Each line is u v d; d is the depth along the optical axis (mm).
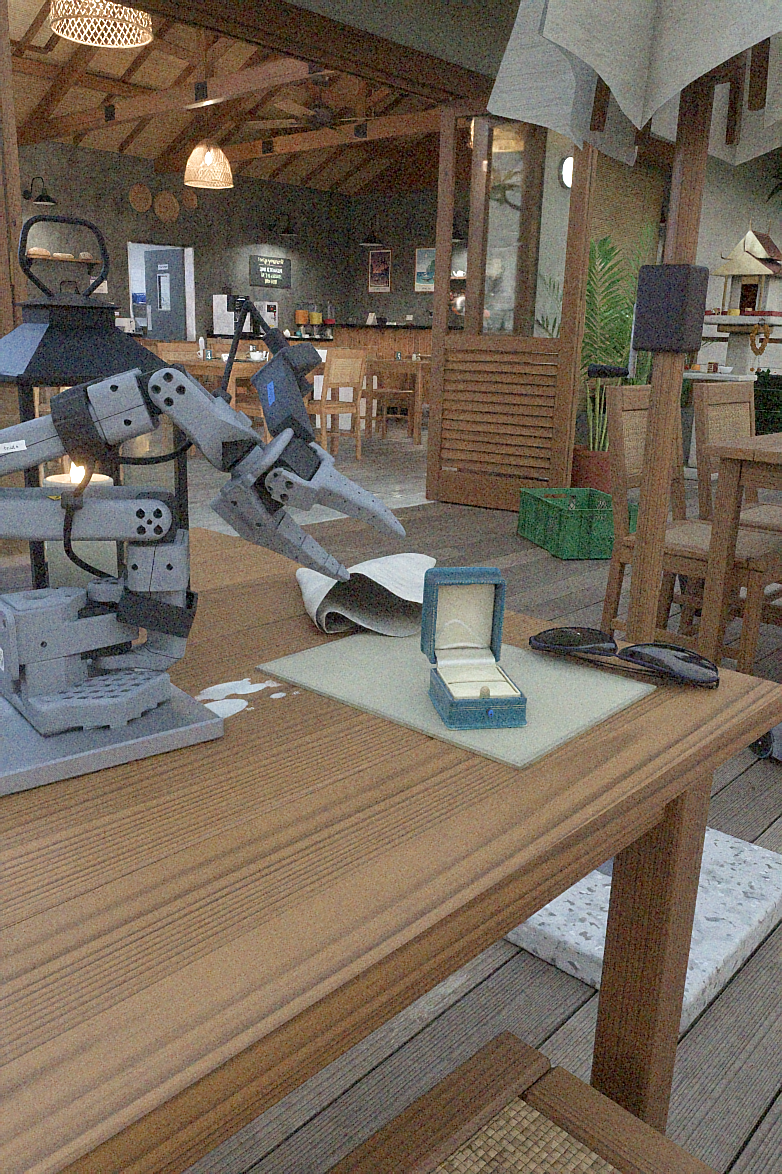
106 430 536
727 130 1470
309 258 14426
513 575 4006
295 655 715
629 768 549
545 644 713
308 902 411
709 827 1843
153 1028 335
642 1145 647
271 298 14034
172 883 422
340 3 4444
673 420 1473
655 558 1530
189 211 12699
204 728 563
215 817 480
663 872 694
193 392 537
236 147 11046
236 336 620
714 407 3050
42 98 10015
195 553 1042
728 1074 1305
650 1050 733
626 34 1237
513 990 1460
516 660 719
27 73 9552
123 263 12129
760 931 1567
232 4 4005
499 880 435
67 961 368
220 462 563
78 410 527
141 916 398
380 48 4672
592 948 1464
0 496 570
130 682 574
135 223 12142
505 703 589
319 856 447
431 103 12782
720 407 3083
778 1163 1165
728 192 7841
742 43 1120
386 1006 470
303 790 511
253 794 505
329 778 526
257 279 13753
